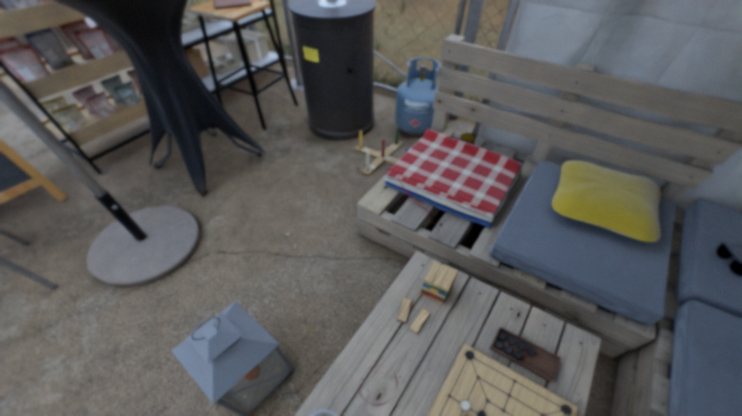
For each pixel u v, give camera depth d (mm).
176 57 1606
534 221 1394
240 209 1894
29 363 1336
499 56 1489
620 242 1323
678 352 1081
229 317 1074
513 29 1565
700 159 1369
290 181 2051
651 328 1176
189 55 2418
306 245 1730
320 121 2247
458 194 1497
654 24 1324
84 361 1339
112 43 2075
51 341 1392
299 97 2720
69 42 3390
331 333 1422
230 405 1058
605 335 1273
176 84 1657
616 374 1319
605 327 1241
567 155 1888
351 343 966
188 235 1702
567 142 1584
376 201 1580
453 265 1521
